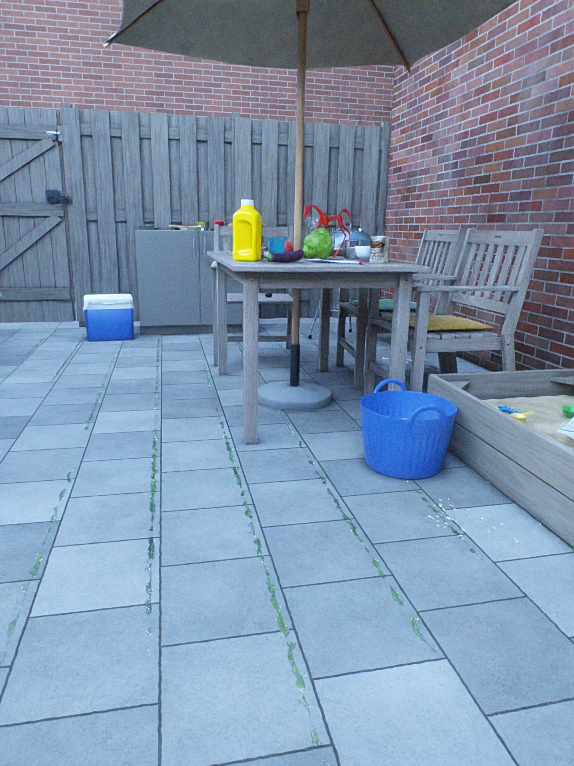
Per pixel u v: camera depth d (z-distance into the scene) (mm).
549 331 3038
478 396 2483
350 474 2047
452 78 3922
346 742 971
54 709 1025
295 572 1456
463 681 1108
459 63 3822
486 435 1999
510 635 1238
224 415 2666
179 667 1132
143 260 4408
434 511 1785
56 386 3091
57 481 1946
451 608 1325
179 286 4522
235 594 1363
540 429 2127
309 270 2121
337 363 3641
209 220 4885
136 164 4639
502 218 3417
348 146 4967
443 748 962
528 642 1217
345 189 5065
